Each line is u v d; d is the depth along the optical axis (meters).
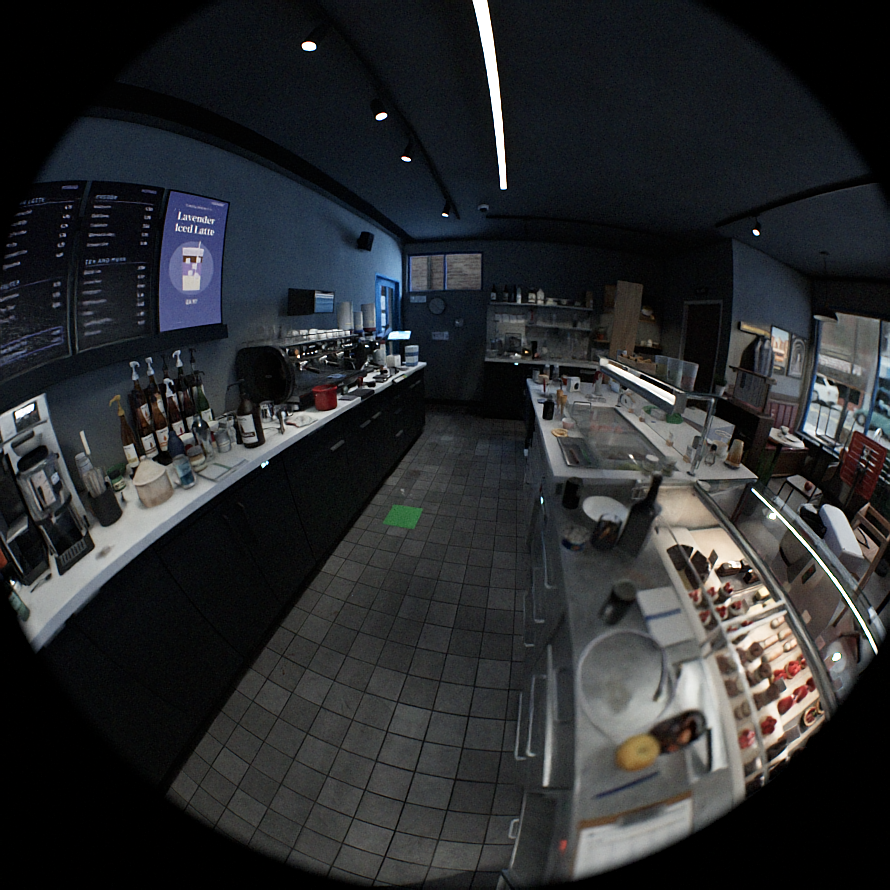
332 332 1.906
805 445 1.862
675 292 3.229
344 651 0.992
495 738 0.614
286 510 1.209
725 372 2.272
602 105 0.771
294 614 1.141
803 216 0.651
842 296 0.930
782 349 1.919
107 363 0.597
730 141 0.555
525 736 0.508
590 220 2.606
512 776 0.431
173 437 0.767
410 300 4.371
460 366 4.643
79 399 0.483
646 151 1.064
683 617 0.432
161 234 0.701
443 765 0.496
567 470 1.050
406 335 3.130
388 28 0.356
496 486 2.492
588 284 3.823
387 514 2.087
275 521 1.124
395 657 1.001
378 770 0.444
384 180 1.912
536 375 2.667
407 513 2.108
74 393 0.452
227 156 0.926
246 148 0.965
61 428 0.378
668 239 2.473
